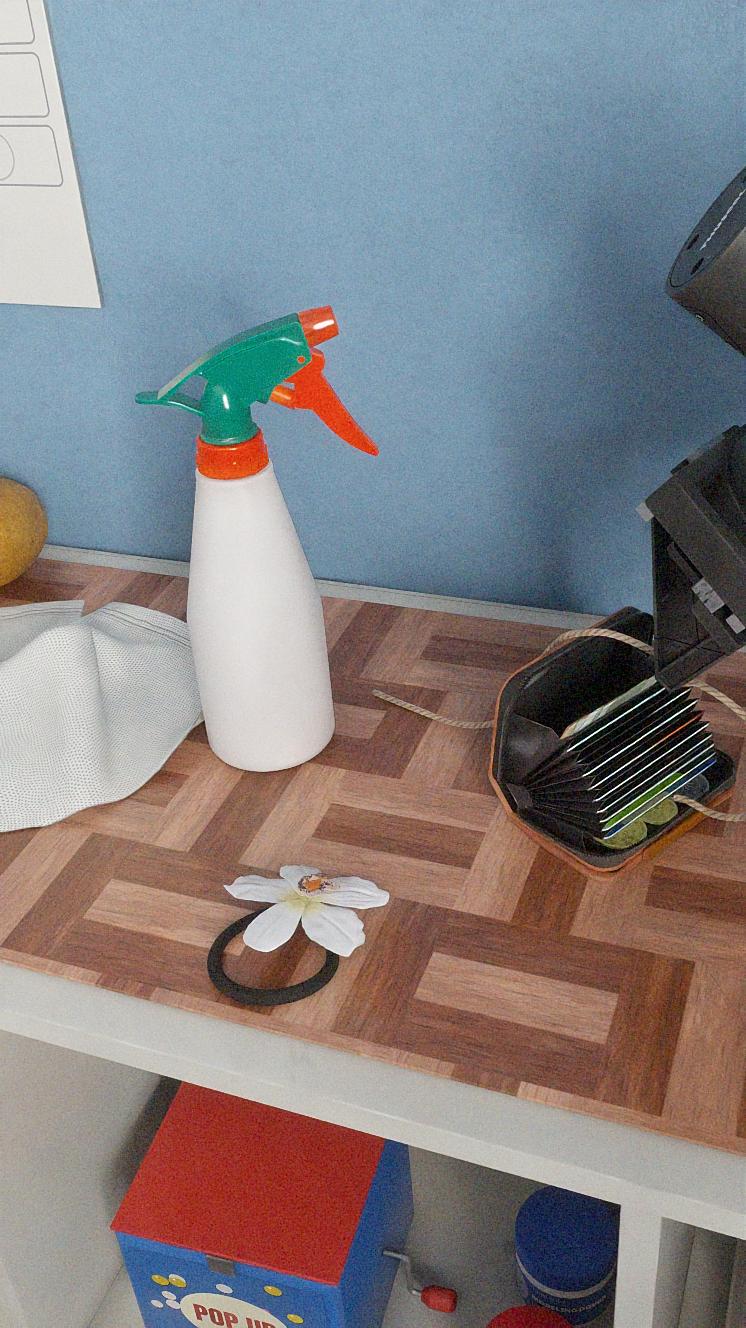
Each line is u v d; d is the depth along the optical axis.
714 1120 0.494
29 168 0.785
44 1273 0.773
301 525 0.864
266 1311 0.740
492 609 0.823
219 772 0.698
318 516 0.855
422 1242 0.867
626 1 0.622
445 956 0.574
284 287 0.772
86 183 0.781
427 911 0.599
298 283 0.767
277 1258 0.716
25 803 0.681
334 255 0.749
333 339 0.779
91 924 0.608
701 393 0.715
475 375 0.758
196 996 0.565
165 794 0.685
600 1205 0.814
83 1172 0.801
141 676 0.778
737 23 0.610
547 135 0.669
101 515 0.923
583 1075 0.516
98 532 0.933
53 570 0.905
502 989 0.556
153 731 0.729
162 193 0.767
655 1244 0.496
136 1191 0.758
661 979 0.554
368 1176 0.755
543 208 0.691
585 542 0.793
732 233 0.417
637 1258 0.505
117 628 0.826
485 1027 0.539
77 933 0.603
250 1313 0.747
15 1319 0.765
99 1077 0.803
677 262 0.459
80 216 0.790
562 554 0.804
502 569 0.826
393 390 0.783
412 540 0.838
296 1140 0.779
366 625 0.813
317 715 0.687
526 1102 0.510
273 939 0.568
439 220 0.715
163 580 0.881
